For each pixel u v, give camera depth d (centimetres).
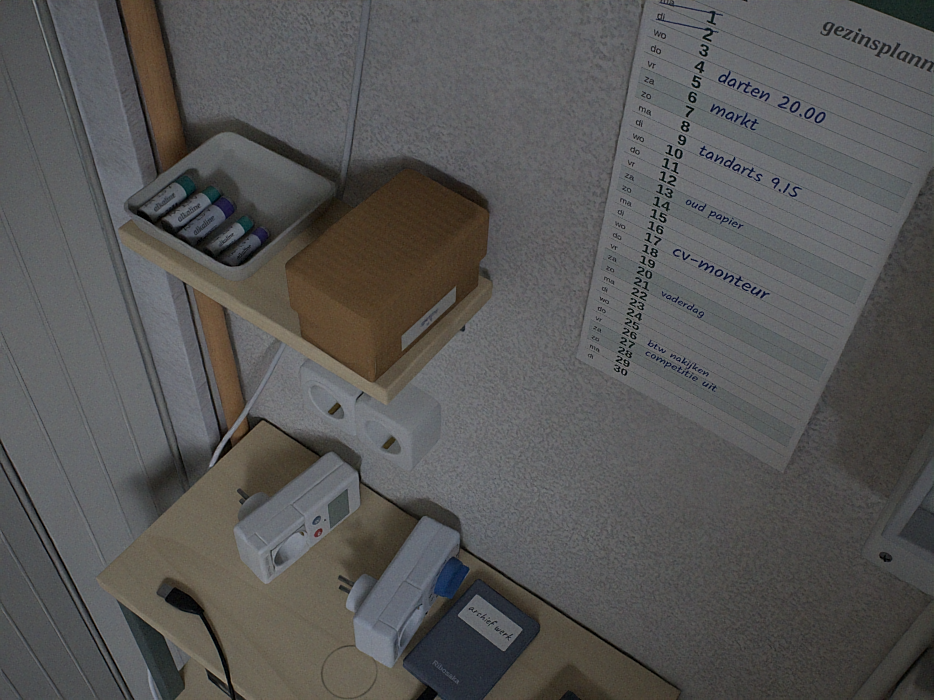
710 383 68.7
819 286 58.6
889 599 72.9
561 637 101.0
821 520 71.9
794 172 54.9
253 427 119.7
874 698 77.9
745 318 63.4
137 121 84.6
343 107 74.3
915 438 62.3
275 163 79.3
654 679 98.7
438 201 69.1
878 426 63.4
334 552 105.6
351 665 98.2
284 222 76.8
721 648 90.1
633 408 76.4
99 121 86.1
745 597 83.1
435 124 69.8
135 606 101.0
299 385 106.1
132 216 74.0
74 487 114.8
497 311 78.7
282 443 113.7
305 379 94.6
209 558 104.6
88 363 104.7
